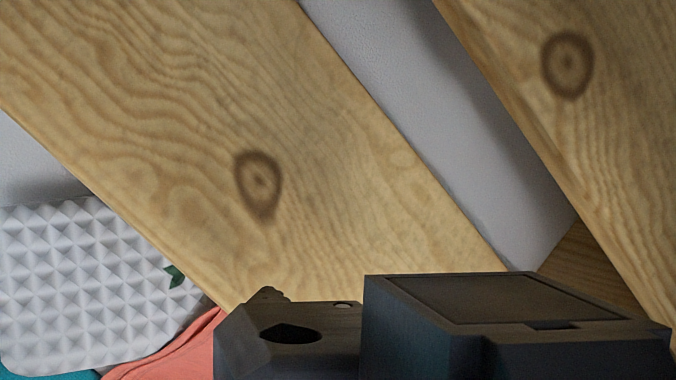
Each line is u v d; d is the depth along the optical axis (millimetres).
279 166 258
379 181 275
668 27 213
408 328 111
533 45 195
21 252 285
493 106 383
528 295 117
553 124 204
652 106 217
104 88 228
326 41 255
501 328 100
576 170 212
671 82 218
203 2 235
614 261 239
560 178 220
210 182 249
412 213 285
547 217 415
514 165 397
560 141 207
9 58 216
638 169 221
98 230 294
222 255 257
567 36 199
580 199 222
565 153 209
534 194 407
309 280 273
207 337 314
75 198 302
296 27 249
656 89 216
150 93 234
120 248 298
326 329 151
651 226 228
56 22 219
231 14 239
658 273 235
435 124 371
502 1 188
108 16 224
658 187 226
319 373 135
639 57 211
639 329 100
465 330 99
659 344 96
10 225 283
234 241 257
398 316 115
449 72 368
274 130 254
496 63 196
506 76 197
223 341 160
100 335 302
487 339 96
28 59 218
